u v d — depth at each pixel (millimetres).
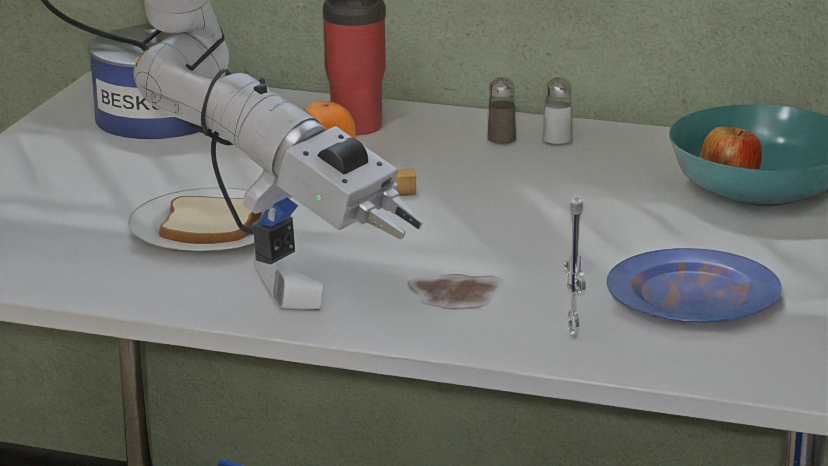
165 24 2186
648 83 2784
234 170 2651
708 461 2973
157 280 2344
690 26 2736
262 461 3214
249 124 2181
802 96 2724
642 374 2120
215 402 3199
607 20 2768
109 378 3245
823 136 2607
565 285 2320
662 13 2741
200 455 3246
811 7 2675
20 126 2808
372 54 2717
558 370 2130
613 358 2154
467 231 2463
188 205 2497
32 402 3310
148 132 2752
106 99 2759
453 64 2862
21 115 3111
